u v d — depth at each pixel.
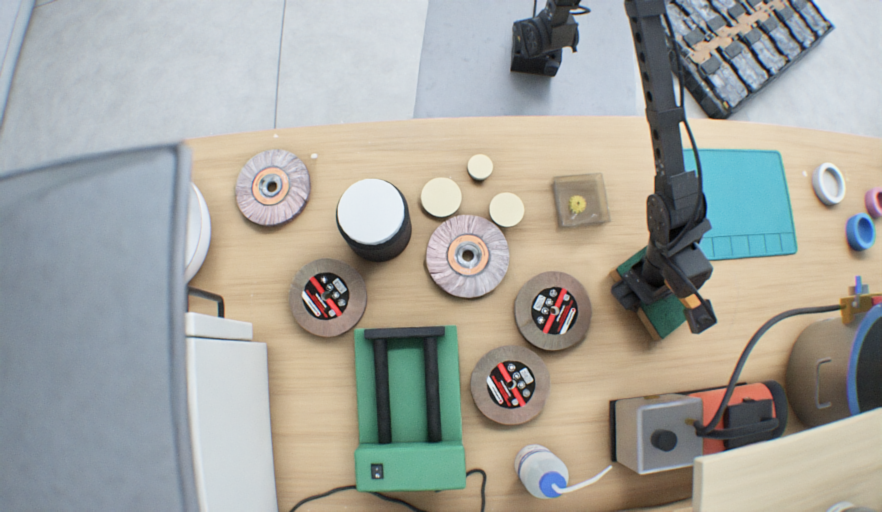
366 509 0.923
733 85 1.878
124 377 0.215
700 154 1.029
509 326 0.977
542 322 0.950
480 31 1.160
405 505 0.921
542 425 0.950
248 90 2.001
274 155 0.999
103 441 0.202
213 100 1.995
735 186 1.020
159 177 0.240
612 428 0.926
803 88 2.042
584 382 0.962
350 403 0.953
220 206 1.006
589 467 0.938
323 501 0.924
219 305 0.827
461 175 1.018
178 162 0.246
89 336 0.207
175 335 0.233
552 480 0.767
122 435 0.209
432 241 0.976
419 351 0.939
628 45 1.160
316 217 1.004
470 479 0.934
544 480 0.767
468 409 0.954
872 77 2.075
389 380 0.931
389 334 0.911
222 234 0.998
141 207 0.232
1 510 0.160
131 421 0.213
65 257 0.203
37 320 0.189
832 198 0.994
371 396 0.927
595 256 0.997
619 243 1.002
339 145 1.026
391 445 0.878
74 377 0.198
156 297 0.232
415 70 2.015
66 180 0.211
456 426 0.920
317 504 0.923
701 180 0.672
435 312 0.980
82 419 0.197
